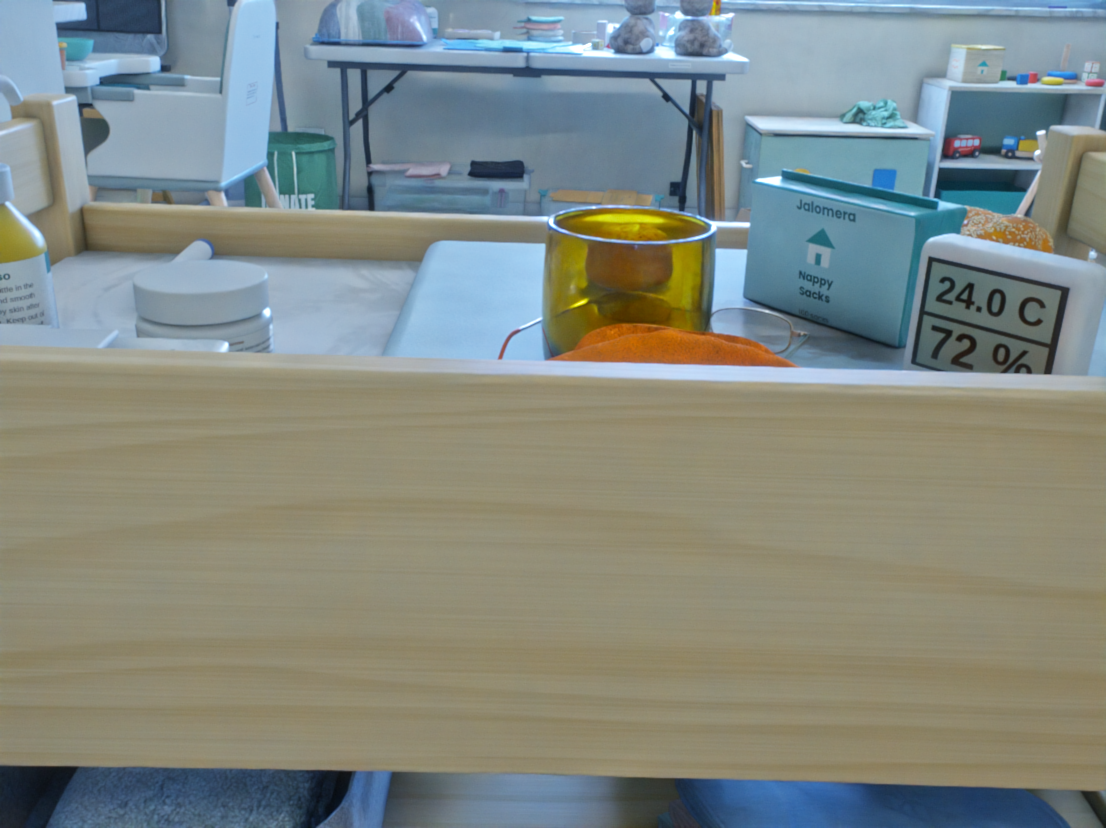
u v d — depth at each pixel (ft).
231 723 1.278
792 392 1.128
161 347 1.675
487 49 12.472
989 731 1.285
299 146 12.334
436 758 1.298
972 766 1.304
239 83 8.436
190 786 2.229
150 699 1.265
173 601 1.217
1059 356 1.607
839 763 1.302
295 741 1.288
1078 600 1.220
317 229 2.853
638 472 1.161
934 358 1.756
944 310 1.724
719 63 12.419
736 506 1.176
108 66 8.900
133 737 1.285
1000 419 1.139
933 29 15.033
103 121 15.454
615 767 1.304
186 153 8.406
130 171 8.479
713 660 1.248
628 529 1.186
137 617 1.225
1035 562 1.202
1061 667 1.252
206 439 1.145
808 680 1.259
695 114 14.622
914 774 1.308
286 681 1.257
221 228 2.852
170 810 2.176
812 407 1.134
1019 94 15.289
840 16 14.965
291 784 2.254
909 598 1.219
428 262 2.520
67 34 14.699
